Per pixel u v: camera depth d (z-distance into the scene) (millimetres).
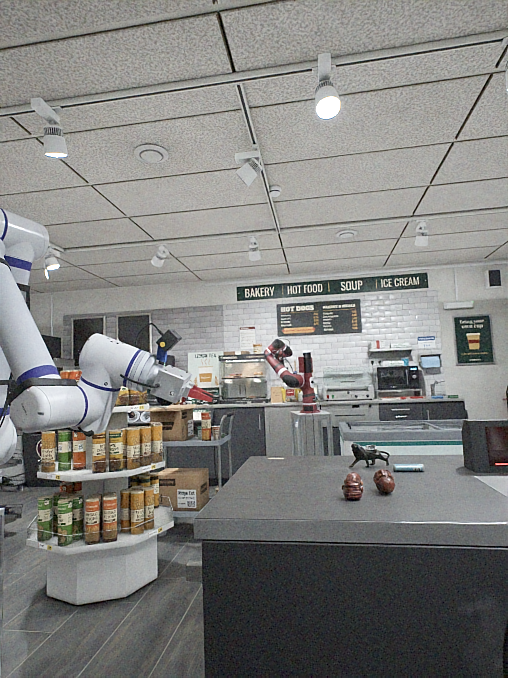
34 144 2502
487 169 3008
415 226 4088
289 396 5353
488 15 1726
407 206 3604
